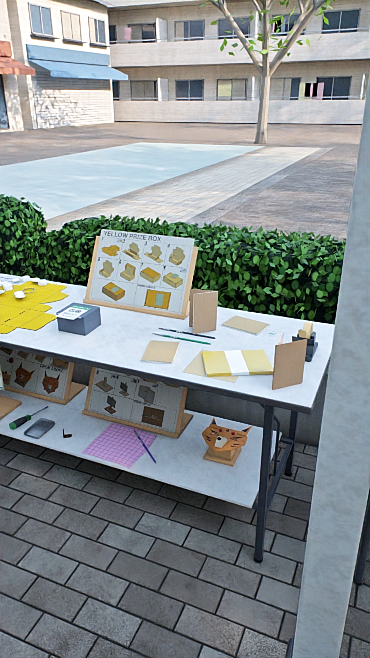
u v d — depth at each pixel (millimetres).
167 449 2005
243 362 1615
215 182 9498
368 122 213
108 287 2088
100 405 2209
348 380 262
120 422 2157
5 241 2713
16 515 1985
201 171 10869
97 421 2180
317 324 1908
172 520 1959
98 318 1887
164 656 1489
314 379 1540
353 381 262
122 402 2173
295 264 2122
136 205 7559
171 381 1559
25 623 1584
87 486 2128
